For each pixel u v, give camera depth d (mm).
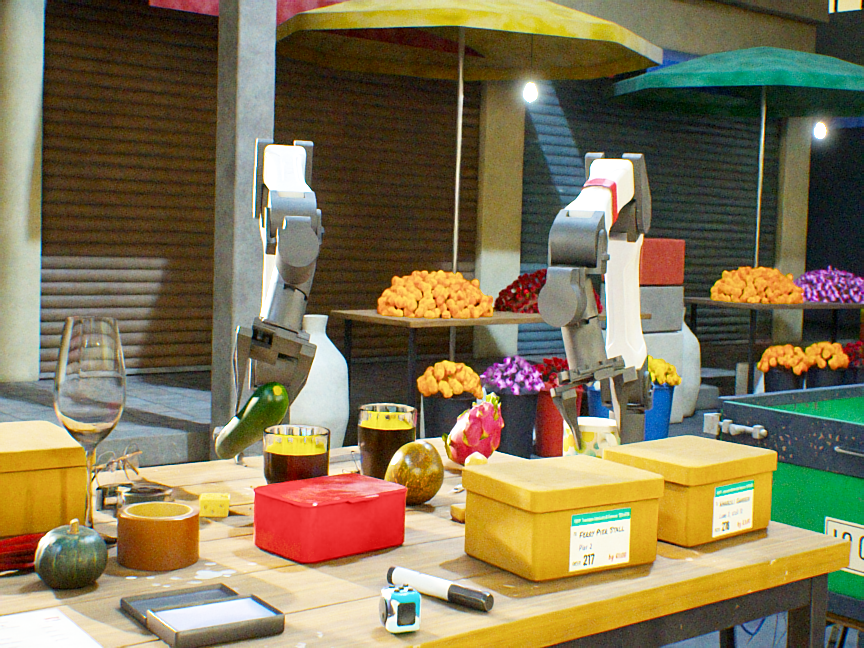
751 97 10672
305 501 1401
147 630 1158
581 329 1764
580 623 1292
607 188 1869
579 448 1817
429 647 1160
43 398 7392
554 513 1366
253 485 1796
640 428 2116
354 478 1536
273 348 1731
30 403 7186
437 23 6506
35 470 1467
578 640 1322
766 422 2766
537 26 6630
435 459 1687
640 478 1439
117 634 1144
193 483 1793
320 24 6801
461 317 6899
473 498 1448
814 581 1600
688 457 1586
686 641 3940
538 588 1344
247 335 1683
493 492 1407
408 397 6653
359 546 1443
